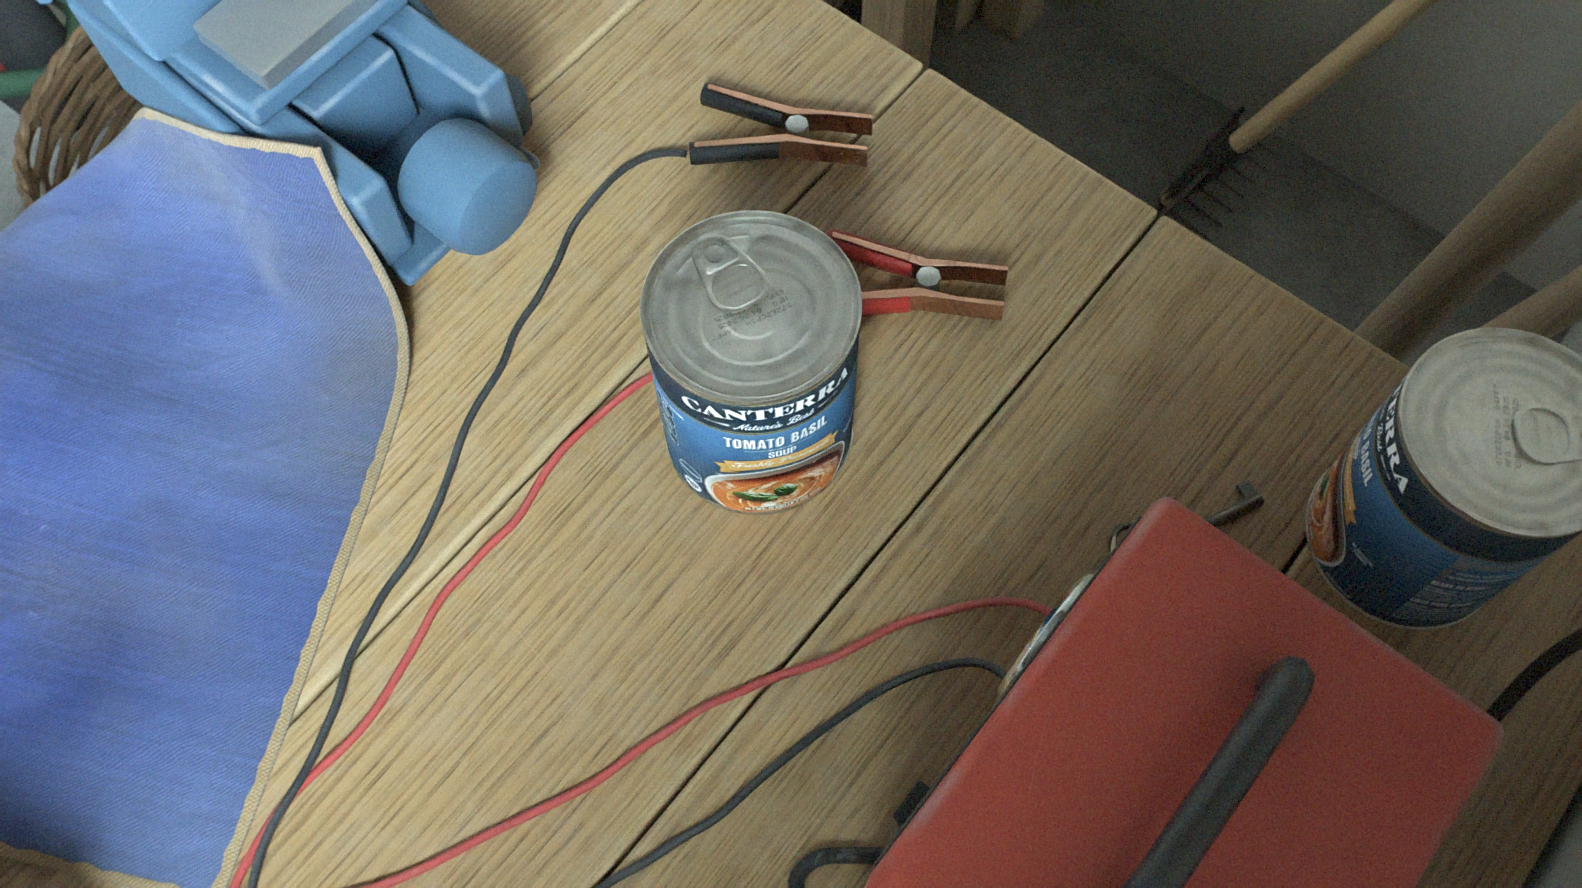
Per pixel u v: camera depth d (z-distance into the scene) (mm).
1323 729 479
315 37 622
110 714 600
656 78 749
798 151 720
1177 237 709
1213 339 685
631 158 727
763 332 561
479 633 622
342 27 631
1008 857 461
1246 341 684
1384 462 557
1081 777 472
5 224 1751
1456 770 473
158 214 703
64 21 1884
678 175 723
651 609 627
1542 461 536
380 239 643
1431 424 544
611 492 650
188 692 608
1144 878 421
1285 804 468
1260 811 467
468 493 650
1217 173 1608
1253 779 435
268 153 626
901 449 660
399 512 646
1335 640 492
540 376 675
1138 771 473
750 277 571
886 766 598
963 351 681
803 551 638
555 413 667
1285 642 492
